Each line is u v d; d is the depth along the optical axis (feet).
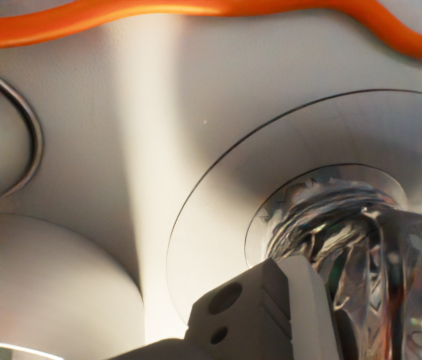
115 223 0.490
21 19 0.323
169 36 0.388
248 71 0.416
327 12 0.397
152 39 0.387
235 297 0.218
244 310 0.189
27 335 0.351
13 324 0.353
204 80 0.415
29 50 0.378
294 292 0.218
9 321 0.353
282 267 0.246
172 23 0.382
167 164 0.459
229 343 0.176
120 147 0.440
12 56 0.378
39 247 0.437
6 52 0.376
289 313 0.204
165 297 0.566
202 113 0.433
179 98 0.421
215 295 0.219
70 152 0.435
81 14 0.331
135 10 0.343
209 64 0.407
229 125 0.444
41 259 0.425
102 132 0.429
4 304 0.364
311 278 0.220
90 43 0.382
